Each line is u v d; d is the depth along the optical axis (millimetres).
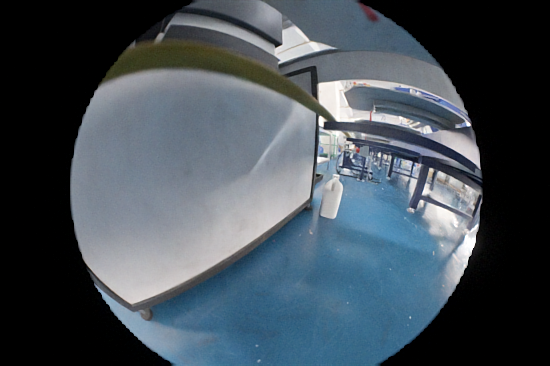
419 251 281
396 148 657
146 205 145
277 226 543
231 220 340
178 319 127
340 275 354
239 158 309
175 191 197
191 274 246
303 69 497
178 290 193
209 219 280
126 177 100
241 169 325
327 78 457
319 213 780
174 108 142
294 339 143
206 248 284
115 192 80
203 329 133
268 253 498
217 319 187
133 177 114
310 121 560
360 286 280
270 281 362
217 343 99
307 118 529
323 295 287
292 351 100
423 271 163
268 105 326
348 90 424
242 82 230
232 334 147
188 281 229
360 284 288
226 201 312
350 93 452
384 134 278
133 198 118
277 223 552
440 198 734
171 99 128
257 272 399
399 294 158
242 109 266
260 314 233
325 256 462
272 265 435
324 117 368
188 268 238
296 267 422
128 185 106
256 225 440
